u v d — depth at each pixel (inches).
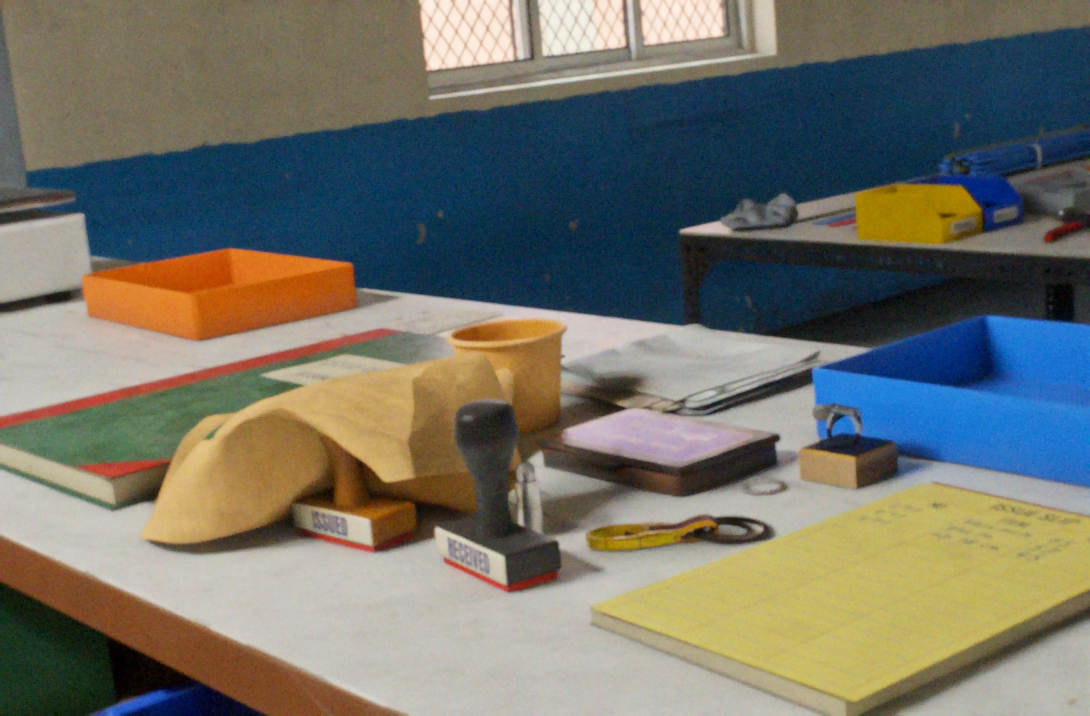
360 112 180.30
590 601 27.20
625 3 213.22
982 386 38.25
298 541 31.88
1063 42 267.78
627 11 213.43
